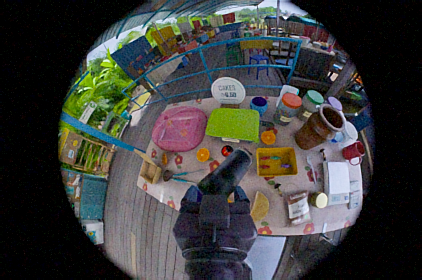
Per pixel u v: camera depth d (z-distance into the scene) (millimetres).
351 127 220
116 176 1822
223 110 455
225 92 468
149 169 551
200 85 2143
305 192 272
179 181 447
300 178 312
